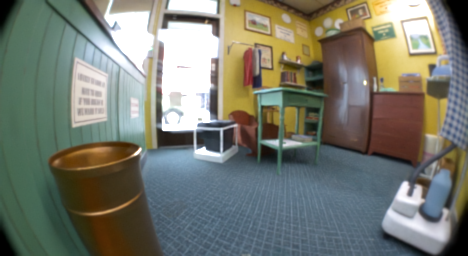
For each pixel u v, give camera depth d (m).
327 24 2.365
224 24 2.208
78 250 0.198
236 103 2.448
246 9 2.295
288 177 1.230
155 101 2.023
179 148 2.161
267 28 2.472
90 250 0.163
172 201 0.861
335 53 1.934
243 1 2.253
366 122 1.583
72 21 0.213
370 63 1.513
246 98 2.497
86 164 0.287
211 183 1.146
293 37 2.704
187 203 0.857
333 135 2.144
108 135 0.611
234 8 2.220
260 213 0.773
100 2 1.421
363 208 0.638
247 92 2.490
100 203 0.177
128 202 0.224
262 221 0.702
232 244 0.547
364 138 1.617
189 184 1.110
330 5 2.144
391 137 1.266
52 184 0.192
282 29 2.594
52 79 0.202
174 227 0.631
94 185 0.172
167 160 1.624
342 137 1.980
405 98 1.041
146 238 0.253
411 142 0.982
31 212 0.093
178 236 0.572
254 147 1.746
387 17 1.156
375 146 1.499
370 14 1.418
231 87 2.387
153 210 0.741
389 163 1.210
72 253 0.168
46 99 0.189
